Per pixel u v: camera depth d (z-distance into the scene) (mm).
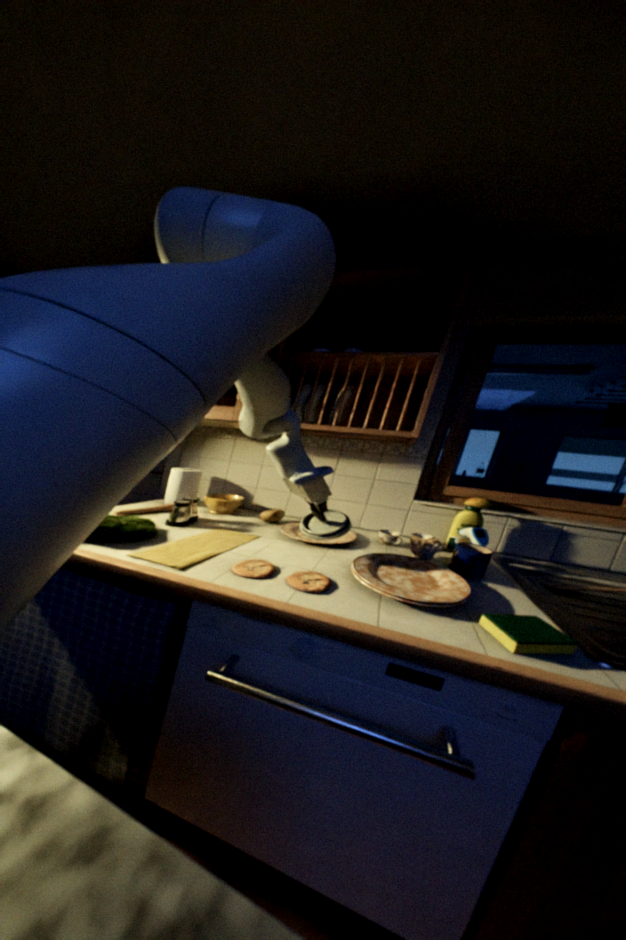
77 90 608
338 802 462
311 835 477
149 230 997
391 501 997
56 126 686
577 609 562
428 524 965
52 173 814
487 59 498
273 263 140
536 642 397
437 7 448
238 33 499
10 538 69
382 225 870
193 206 156
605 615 549
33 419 69
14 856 179
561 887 373
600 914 362
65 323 78
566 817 368
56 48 545
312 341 986
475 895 409
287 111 605
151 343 92
